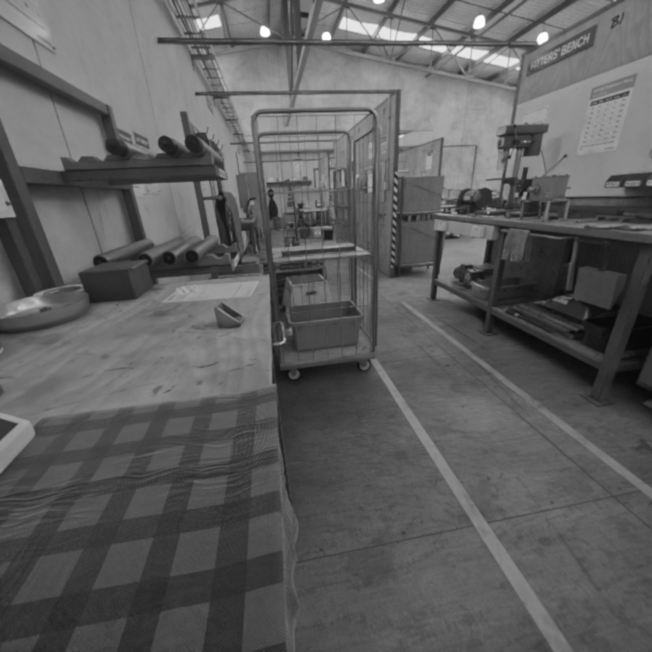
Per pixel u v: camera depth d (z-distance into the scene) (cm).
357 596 94.3
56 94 103.9
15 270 76.8
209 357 45.3
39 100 95.5
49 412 35.0
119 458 27.9
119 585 18.6
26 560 20.2
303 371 217.0
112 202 133.2
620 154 206.3
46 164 95.4
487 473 132.2
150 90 196.8
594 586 93.5
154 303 71.4
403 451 145.8
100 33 139.2
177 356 46.1
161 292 80.0
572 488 123.8
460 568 99.8
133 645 16.0
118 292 74.1
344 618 89.5
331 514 118.9
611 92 207.4
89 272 71.5
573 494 121.4
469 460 139.0
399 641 84.4
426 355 229.0
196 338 51.9
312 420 169.2
